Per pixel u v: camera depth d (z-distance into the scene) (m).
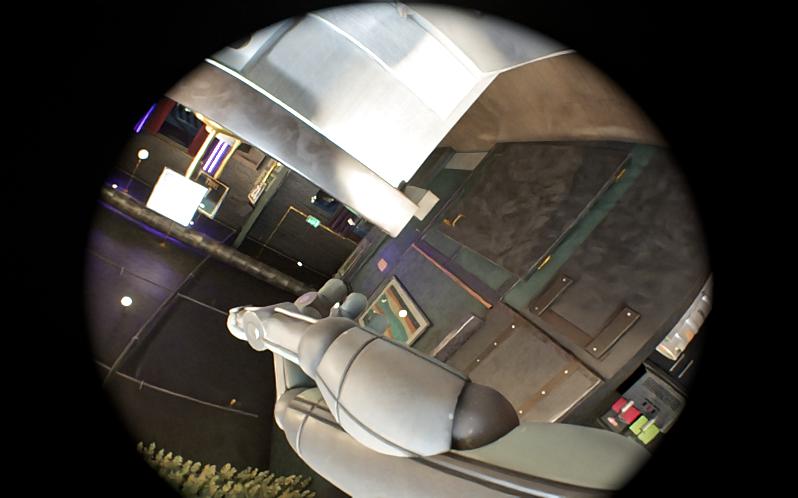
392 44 0.335
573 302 1.028
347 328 0.095
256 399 2.846
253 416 2.532
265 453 2.360
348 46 0.333
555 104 1.268
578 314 0.989
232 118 0.253
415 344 1.634
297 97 0.351
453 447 0.063
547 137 1.595
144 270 3.309
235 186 6.197
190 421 2.152
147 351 2.420
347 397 0.074
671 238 0.830
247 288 4.673
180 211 0.339
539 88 1.233
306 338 0.093
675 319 0.771
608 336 0.849
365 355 0.081
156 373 2.302
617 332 0.832
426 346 1.551
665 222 0.869
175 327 2.927
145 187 5.235
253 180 6.253
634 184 1.036
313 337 0.091
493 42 0.149
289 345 0.103
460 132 2.359
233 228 6.562
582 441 0.055
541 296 1.130
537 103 1.357
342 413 0.075
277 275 5.091
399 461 0.064
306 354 0.092
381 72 0.362
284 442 2.284
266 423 2.662
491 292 1.377
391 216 0.353
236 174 6.077
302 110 0.361
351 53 0.339
